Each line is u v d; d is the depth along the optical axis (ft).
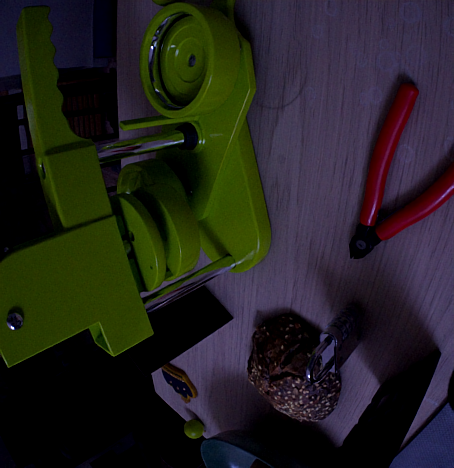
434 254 0.619
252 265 0.939
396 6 0.485
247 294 1.085
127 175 0.965
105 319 0.658
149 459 6.063
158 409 6.184
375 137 0.631
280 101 0.757
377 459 0.459
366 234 0.693
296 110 0.737
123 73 1.161
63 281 0.594
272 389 0.916
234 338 1.225
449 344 0.643
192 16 0.623
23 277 0.536
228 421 1.534
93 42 5.102
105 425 5.440
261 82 0.773
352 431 0.676
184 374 1.643
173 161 0.980
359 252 0.717
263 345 0.998
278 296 0.988
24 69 0.546
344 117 0.663
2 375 13.689
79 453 4.913
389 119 0.566
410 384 0.649
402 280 0.692
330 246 0.804
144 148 0.762
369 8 0.523
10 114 1.769
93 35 5.035
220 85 0.627
